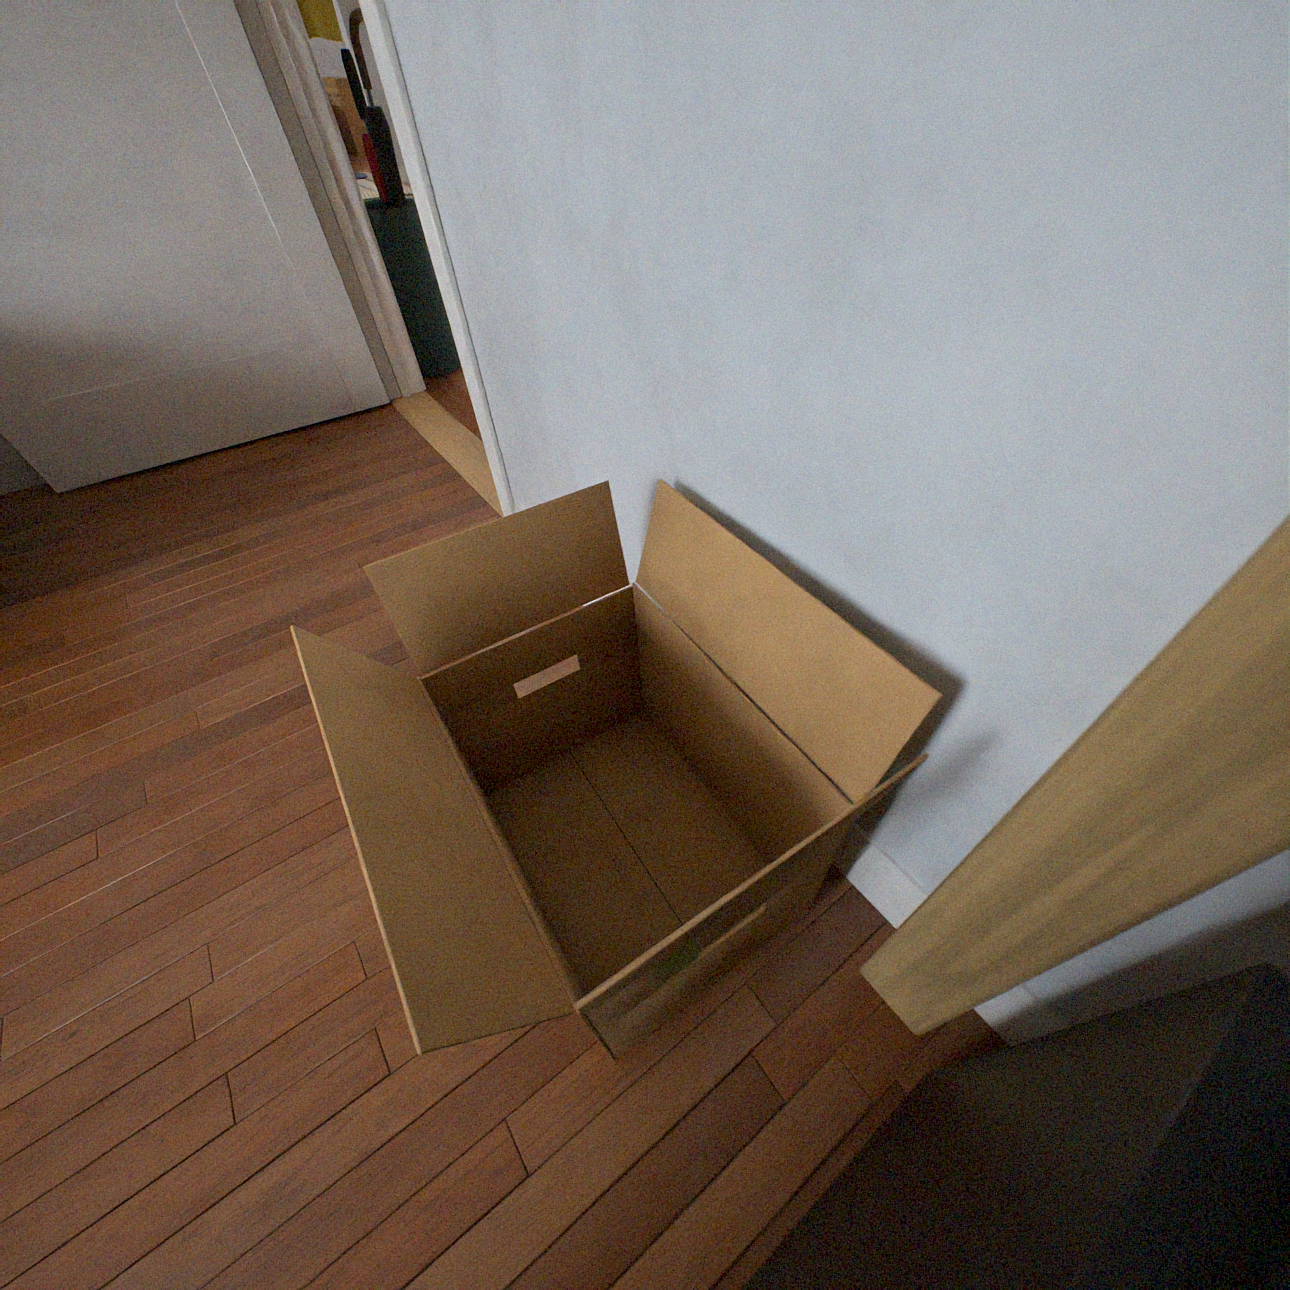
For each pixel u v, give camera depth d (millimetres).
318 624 1158
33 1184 590
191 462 1638
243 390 1612
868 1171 501
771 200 412
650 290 565
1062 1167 258
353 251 1594
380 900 361
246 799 889
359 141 6291
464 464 1580
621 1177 582
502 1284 533
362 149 6343
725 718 693
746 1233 552
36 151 1181
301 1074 647
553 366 812
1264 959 377
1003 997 614
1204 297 258
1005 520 381
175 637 1143
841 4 320
